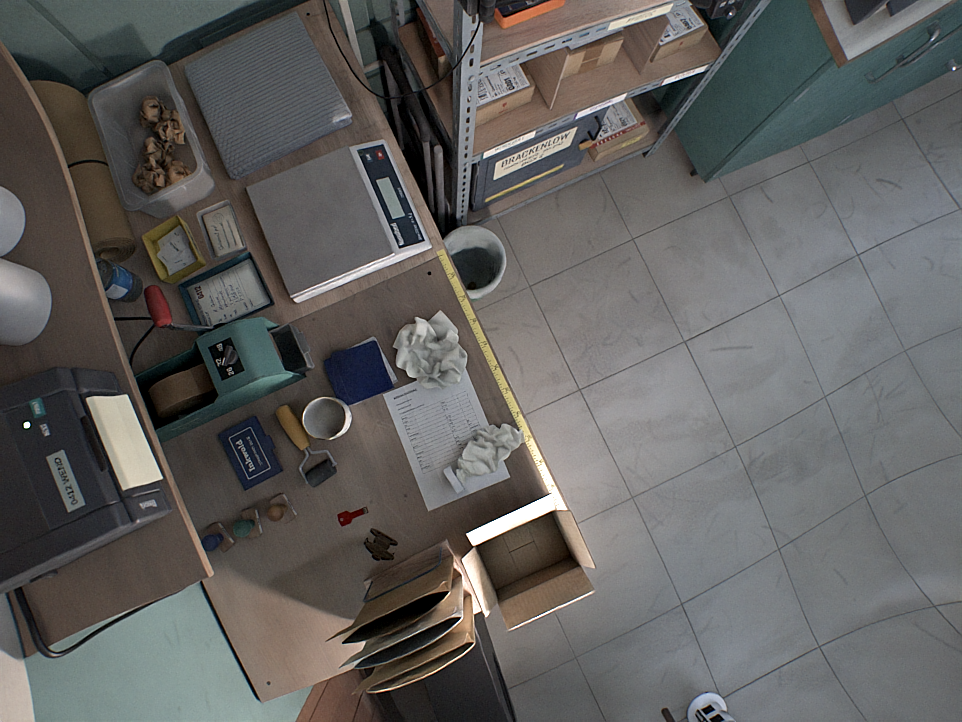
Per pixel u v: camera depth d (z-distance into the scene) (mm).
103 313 604
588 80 1287
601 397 1798
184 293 1003
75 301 606
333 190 978
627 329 1819
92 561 578
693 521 1762
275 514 910
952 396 1801
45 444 472
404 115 1522
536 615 855
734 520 1762
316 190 978
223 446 987
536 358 1809
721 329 1820
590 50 1196
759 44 1262
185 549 581
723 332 1819
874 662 1719
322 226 972
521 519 896
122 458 527
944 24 1273
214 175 1034
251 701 930
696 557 1751
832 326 1823
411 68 1323
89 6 915
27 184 619
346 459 986
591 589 860
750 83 1355
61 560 488
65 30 938
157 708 698
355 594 964
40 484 461
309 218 973
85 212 917
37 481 461
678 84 1661
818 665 1716
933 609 1736
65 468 473
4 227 589
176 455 985
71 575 577
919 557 1751
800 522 1761
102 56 997
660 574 1746
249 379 833
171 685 747
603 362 1808
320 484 981
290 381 960
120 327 1007
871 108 1757
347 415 925
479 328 1008
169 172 966
